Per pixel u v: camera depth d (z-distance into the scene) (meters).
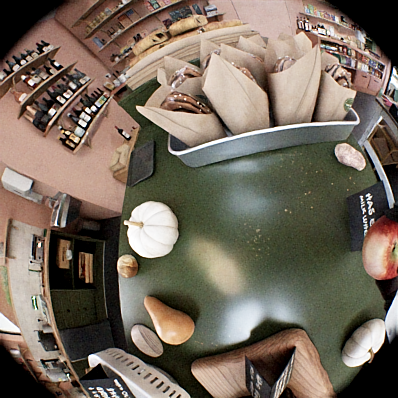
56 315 0.618
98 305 1.212
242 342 0.145
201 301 0.202
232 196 0.243
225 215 0.238
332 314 0.097
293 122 0.180
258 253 0.195
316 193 0.180
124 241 0.315
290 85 0.118
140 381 0.076
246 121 0.190
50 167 0.769
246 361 0.098
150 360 0.176
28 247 0.818
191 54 0.219
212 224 0.242
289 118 0.176
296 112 0.158
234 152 0.244
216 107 0.181
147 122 0.434
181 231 0.261
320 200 0.174
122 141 1.726
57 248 1.169
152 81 0.284
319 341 0.082
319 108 0.147
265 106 0.166
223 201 0.247
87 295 1.139
